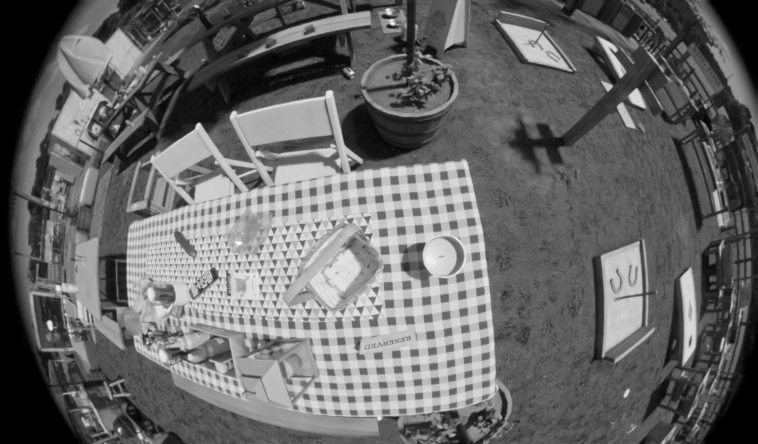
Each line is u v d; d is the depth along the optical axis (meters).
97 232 1.547
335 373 0.533
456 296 0.570
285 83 1.699
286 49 1.762
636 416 0.737
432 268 0.525
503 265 1.291
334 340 0.555
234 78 1.807
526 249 1.304
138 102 1.206
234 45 1.533
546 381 1.083
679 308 0.924
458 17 1.314
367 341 0.541
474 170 1.431
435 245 0.536
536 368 1.118
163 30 3.906
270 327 0.565
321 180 0.650
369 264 0.587
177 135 1.670
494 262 1.298
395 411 0.495
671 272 1.119
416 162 1.457
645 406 0.742
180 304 0.536
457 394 0.503
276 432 1.052
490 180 1.413
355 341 0.553
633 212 1.307
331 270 0.592
